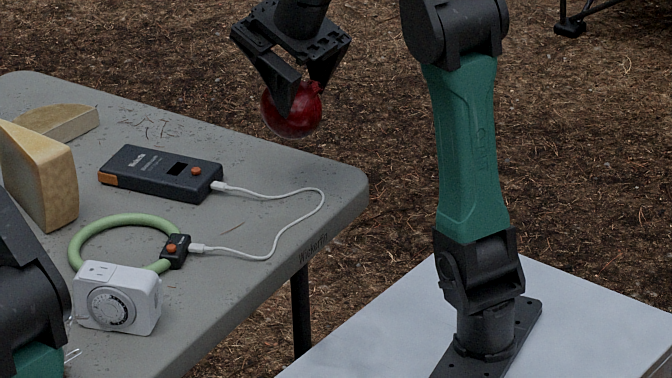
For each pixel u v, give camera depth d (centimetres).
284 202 207.5
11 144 203.9
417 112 374.8
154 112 227.8
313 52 196.2
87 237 201.2
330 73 203.4
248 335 307.4
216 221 204.4
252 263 196.5
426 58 166.7
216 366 300.0
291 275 199.9
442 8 165.1
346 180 211.3
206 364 300.5
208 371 298.8
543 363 181.9
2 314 125.9
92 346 184.0
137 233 202.7
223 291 191.9
